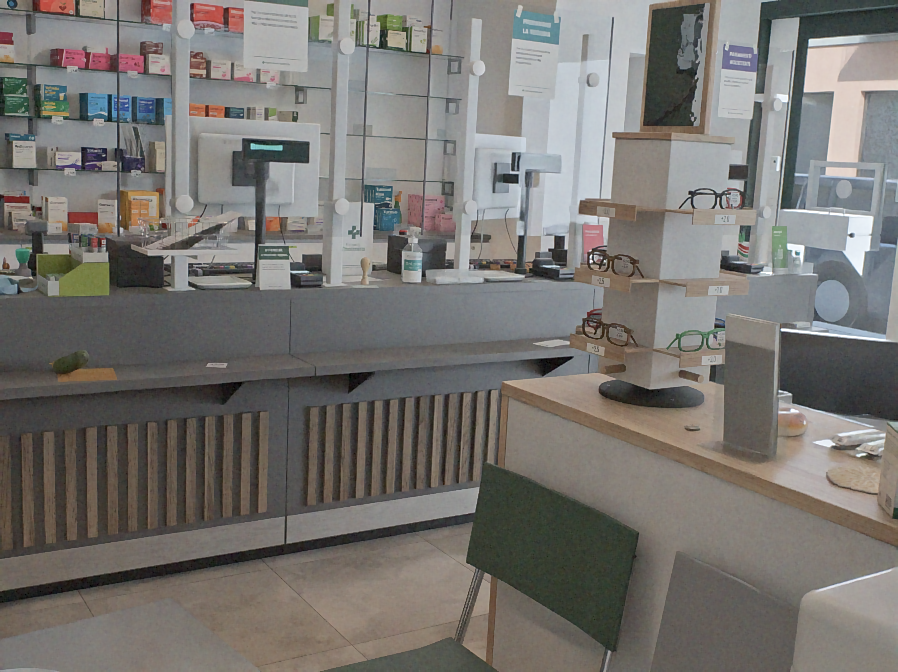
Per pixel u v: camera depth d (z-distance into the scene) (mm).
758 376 1588
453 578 3434
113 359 3057
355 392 3507
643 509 1717
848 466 1561
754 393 1601
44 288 2960
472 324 3712
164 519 3226
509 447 2038
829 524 1402
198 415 3226
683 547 1641
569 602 1798
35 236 3335
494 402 3808
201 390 3217
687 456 1619
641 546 1725
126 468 3134
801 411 1916
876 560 1342
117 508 3127
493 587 2107
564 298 3913
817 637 1010
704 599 1547
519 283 3789
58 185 5136
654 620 1707
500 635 2098
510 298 3781
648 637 1721
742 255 4915
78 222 5087
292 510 3458
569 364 3982
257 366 3145
